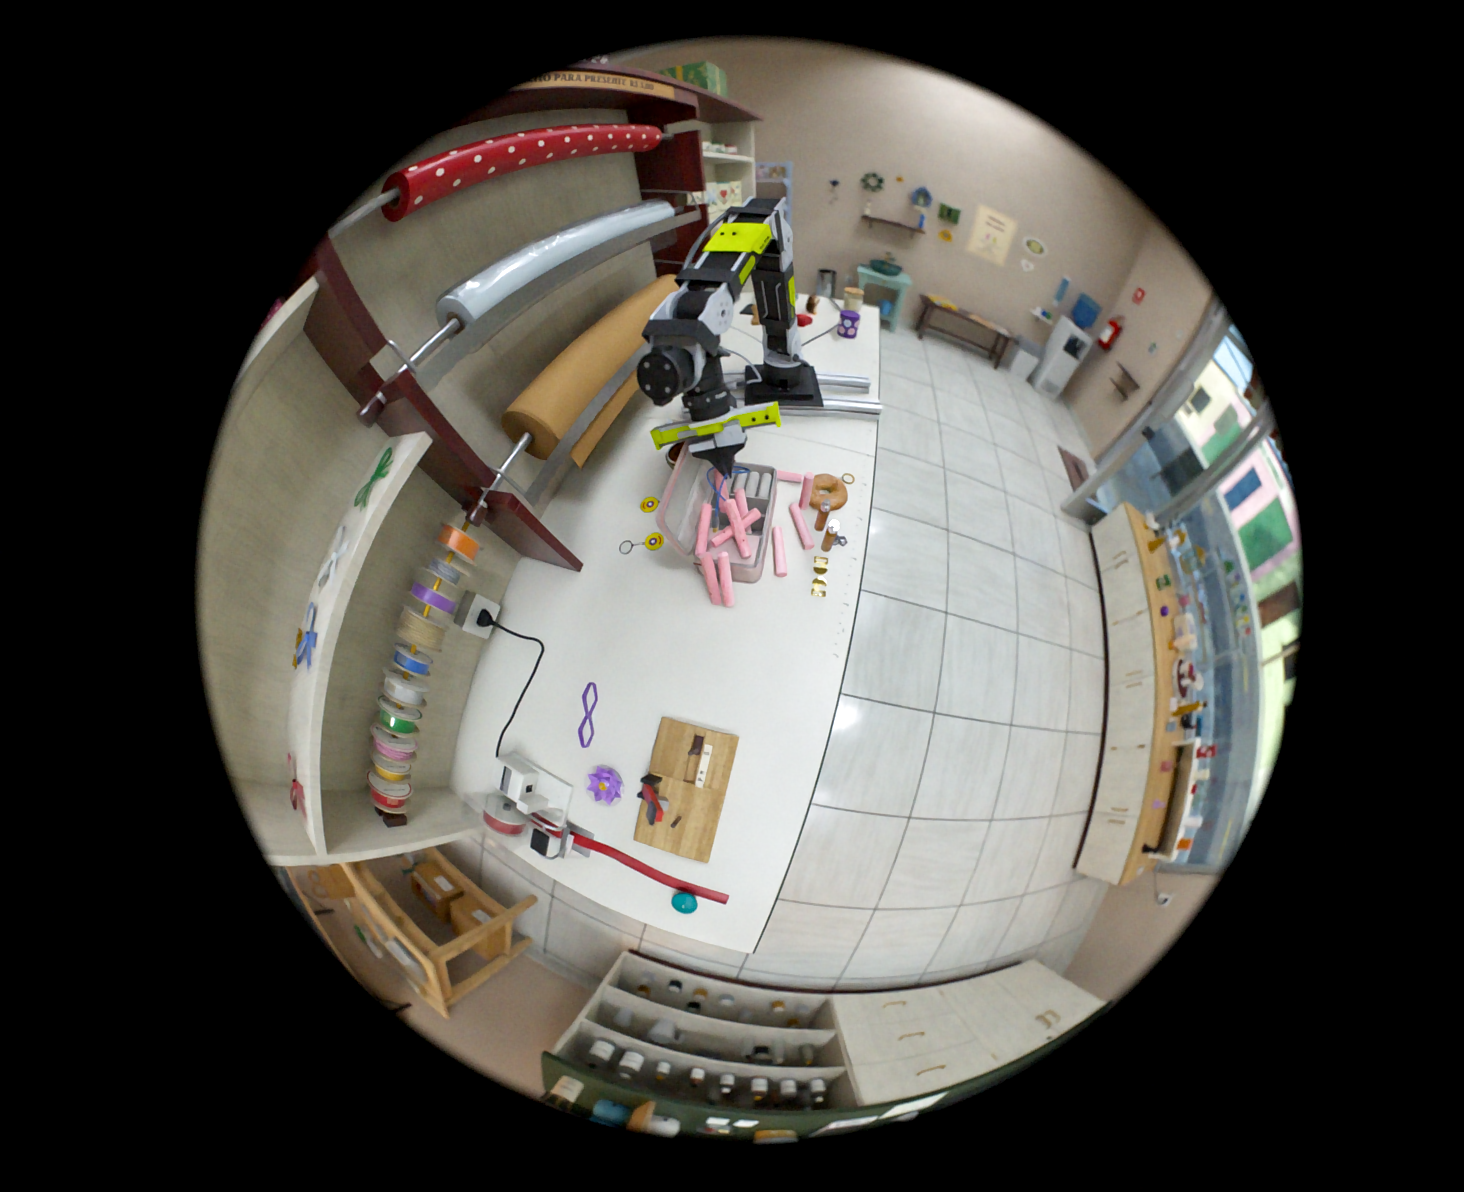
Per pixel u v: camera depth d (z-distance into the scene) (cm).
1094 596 144.5
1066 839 91.6
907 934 86.9
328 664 14.1
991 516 166.5
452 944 34.5
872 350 86.6
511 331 37.4
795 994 70.2
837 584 57.1
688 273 28.0
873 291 237.4
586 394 45.7
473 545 38.2
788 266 38.2
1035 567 153.5
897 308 221.9
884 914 93.8
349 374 11.8
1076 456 193.2
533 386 39.8
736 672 52.1
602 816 43.3
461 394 34.2
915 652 140.0
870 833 111.3
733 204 63.4
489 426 43.0
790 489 64.7
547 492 64.8
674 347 31.2
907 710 130.7
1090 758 108.0
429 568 33.4
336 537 16.9
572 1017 42.0
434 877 66.2
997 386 223.0
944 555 157.4
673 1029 45.3
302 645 12.4
